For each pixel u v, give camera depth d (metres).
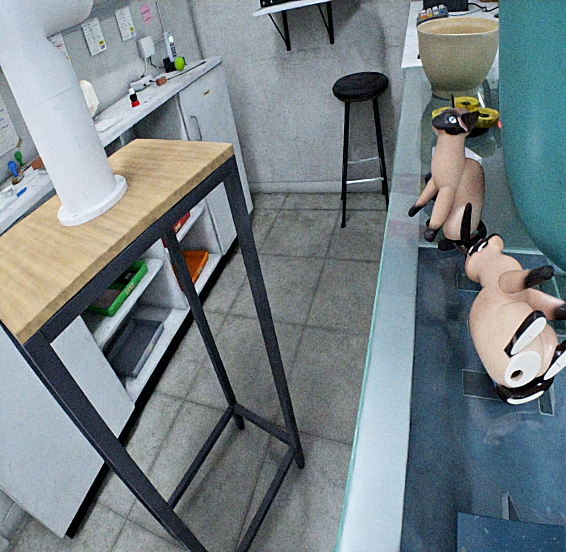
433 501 0.598
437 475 0.627
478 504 0.575
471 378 0.745
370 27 1.834
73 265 0.433
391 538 0.201
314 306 1.727
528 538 0.172
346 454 1.202
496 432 0.653
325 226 2.190
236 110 2.382
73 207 0.518
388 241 0.397
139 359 1.559
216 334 1.730
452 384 0.746
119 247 0.459
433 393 0.742
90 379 1.180
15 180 1.061
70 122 0.467
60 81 0.443
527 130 0.254
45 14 0.409
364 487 0.225
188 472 1.124
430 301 0.922
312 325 1.644
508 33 0.248
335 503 1.098
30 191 0.969
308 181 2.493
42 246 0.495
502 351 0.216
